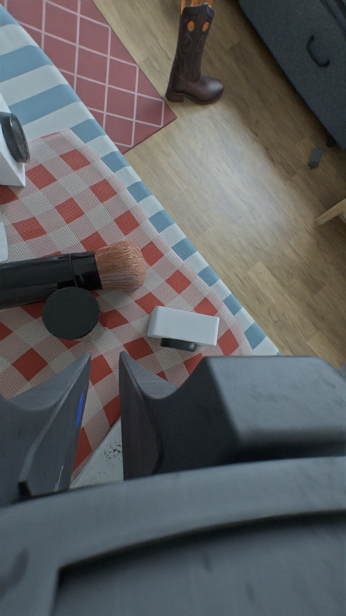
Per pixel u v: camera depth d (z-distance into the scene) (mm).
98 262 180
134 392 78
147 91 1286
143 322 209
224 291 228
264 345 225
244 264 1224
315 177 1383
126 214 223
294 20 1252
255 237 1261
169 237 228
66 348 195
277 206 1314
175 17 1387
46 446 53
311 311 1240
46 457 54
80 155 225
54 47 1233
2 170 192
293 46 1295
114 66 1275
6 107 197
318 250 1309
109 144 234
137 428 72
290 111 1425
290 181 1353
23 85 228
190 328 173
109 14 1320
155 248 222
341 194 1391
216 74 1381
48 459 56
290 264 1267
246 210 1279
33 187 213
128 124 1238
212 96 1316
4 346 189
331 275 1295
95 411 191
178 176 1245
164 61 1337
